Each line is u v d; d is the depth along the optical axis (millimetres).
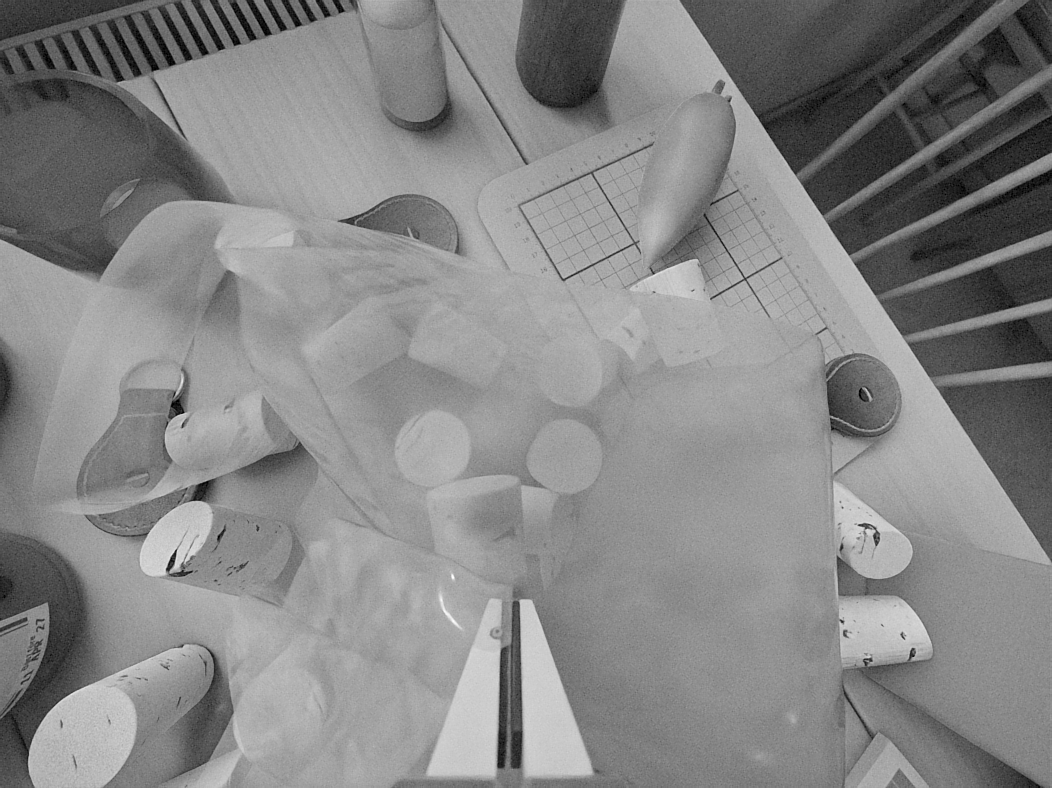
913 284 468
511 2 233
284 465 176
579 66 200
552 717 68
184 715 157
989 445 1100
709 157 180
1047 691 135
